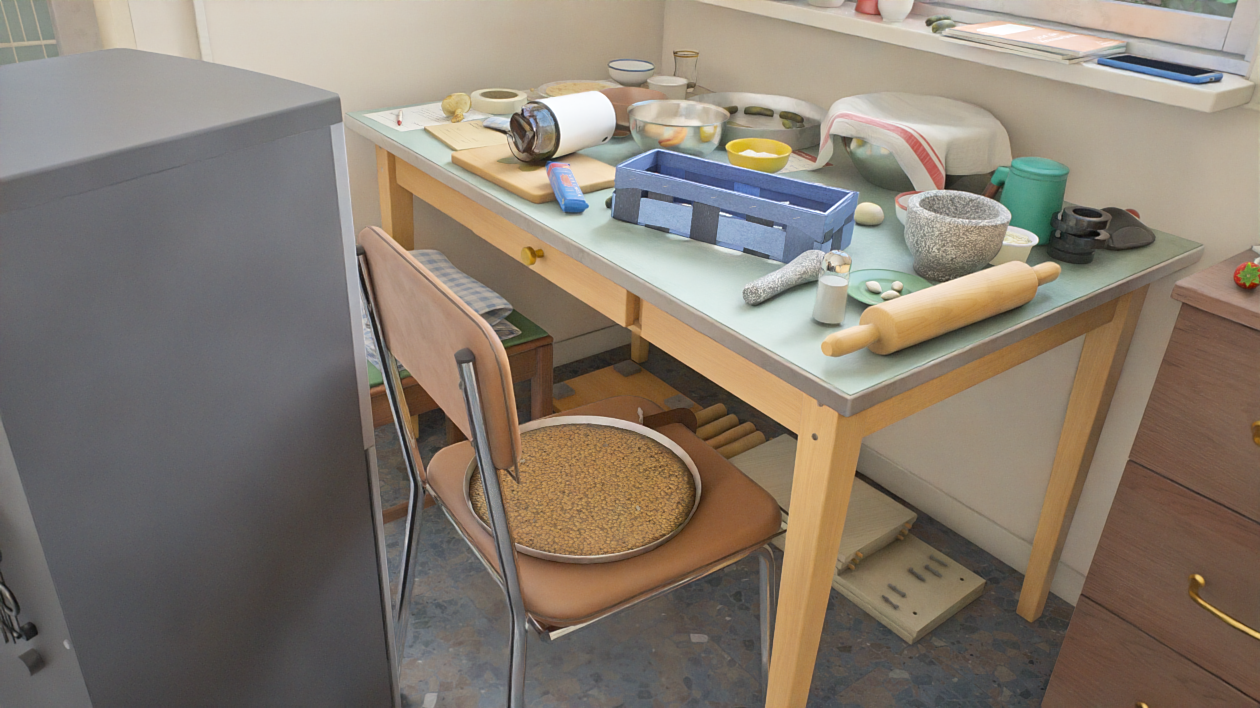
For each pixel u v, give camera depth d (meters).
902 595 1.755
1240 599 1.198
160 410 0.738
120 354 0.695
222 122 0.721
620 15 2.225
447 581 1.791
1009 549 1.886
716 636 1.695
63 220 0.631
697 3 2.203
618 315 1.356
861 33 1.702
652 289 1.201
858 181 1.615
